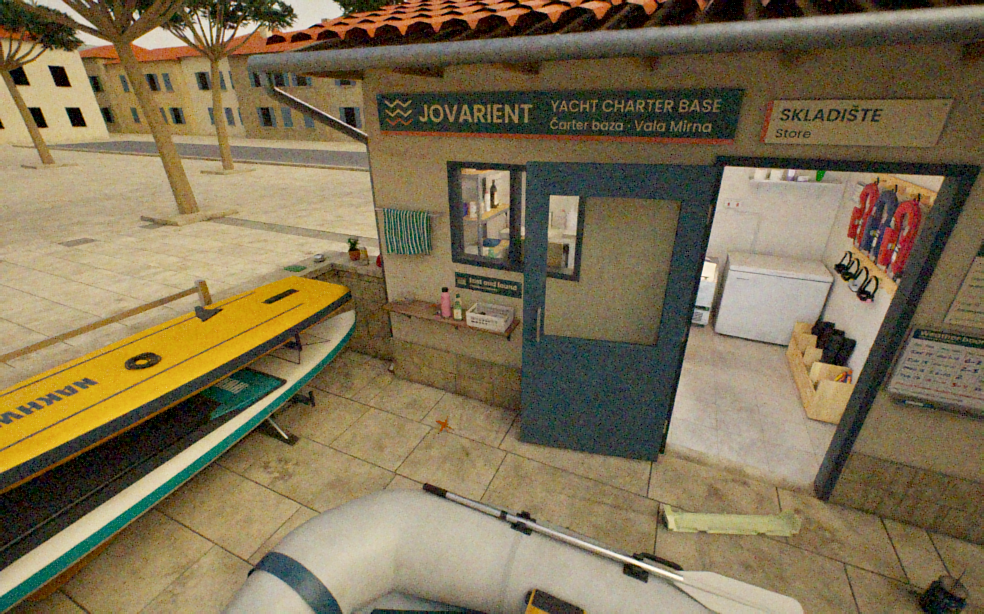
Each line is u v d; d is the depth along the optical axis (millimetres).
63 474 2079
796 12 1660
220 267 6660
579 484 2813
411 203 3136
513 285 3046
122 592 2183
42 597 2143
